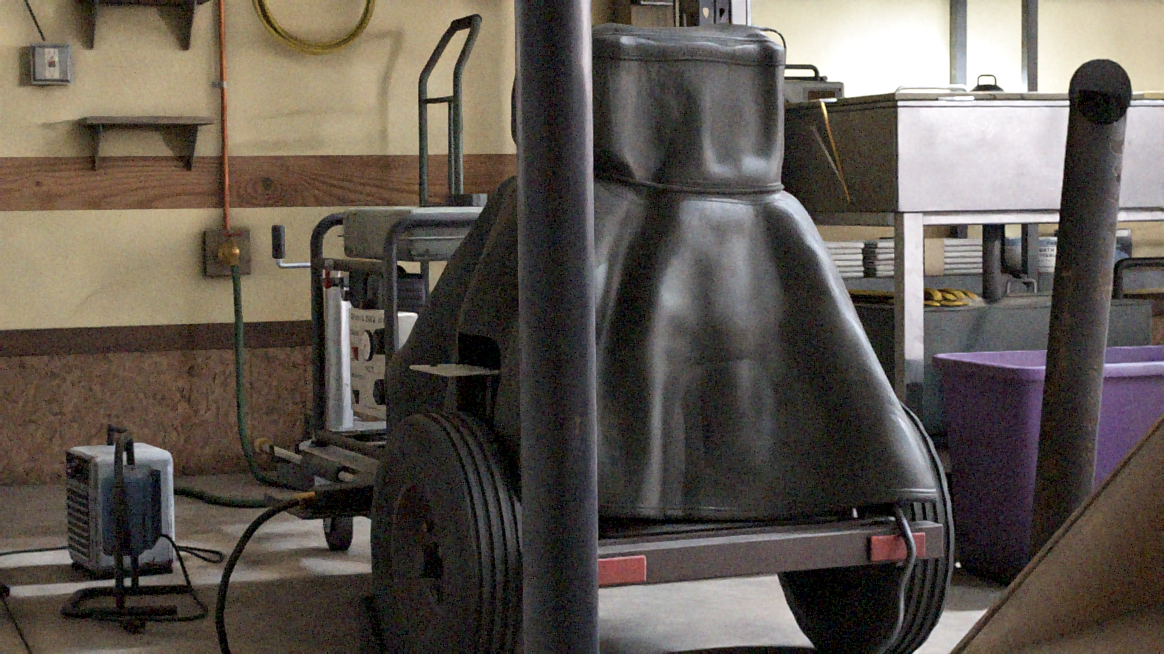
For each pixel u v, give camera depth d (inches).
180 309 234.97
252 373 237.82
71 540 176.46
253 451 238.30
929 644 143.53
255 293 237.49
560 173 37.79
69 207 230.57
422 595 129.85
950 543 131.06
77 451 175.25
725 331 126.81
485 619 119.96
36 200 229.45
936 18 262.32
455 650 120.77
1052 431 54.65
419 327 143.25
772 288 129.27
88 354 232.07
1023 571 46.67
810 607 139.89
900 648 133.97
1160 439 47.78
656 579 118.91
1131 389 161.56
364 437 182.39
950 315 181.58
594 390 38.51
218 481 230.99
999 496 163.99
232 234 231.70
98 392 232.61
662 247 125.96
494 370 127.41
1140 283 252.43
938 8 262.34
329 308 182.13
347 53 239.42
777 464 127.58
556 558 38.19
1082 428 54.92
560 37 37.66
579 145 37.92
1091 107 54.53
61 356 231.18
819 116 185.67
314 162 238.74
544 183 37.83
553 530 38.16
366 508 138.06
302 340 239.26
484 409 134.69
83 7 230.10
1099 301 54.89
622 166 126.32
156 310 234.15
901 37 260.96
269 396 238.55
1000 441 162.99
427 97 242.57
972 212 178.64
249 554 183.39
